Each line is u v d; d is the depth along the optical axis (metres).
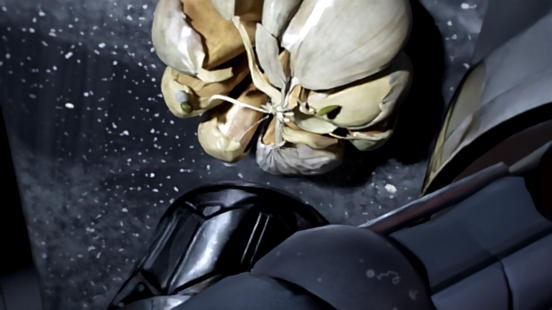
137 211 0.408
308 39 0.299
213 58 0.316
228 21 0.324
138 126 0.384
